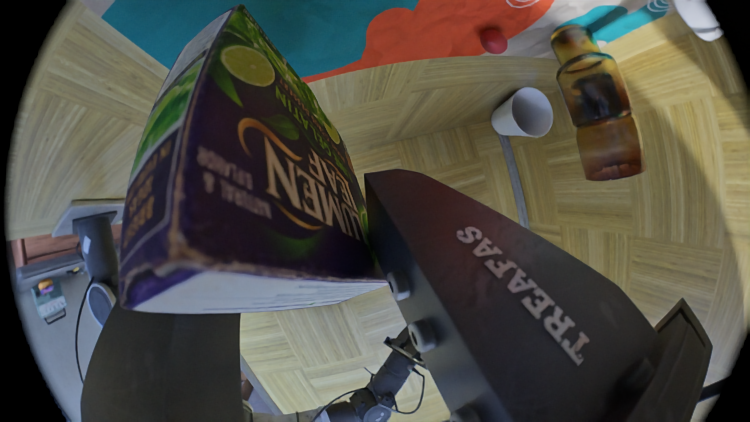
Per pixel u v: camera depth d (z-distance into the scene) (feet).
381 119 1.158
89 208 0.412
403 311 0.176
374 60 0.565
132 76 0.204
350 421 0.996
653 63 0.436
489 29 0.467
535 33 0.498
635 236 0.884
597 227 1.211
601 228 1.174
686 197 0.473
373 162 1.863
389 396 1.137
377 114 1.060
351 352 1.905
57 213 0.239
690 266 0.445
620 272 1.026
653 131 0.613
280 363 1.817
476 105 1.316
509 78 0.908
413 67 0.665
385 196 0.178
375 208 0.193
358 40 0.452
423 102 1.052
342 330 1.886
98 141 0.254
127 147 0.376
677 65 0.287
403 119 1.270
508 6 0.372
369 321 1.914
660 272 0.681
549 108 1.097
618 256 1.041
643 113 0.640
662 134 0.557
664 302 0.621
